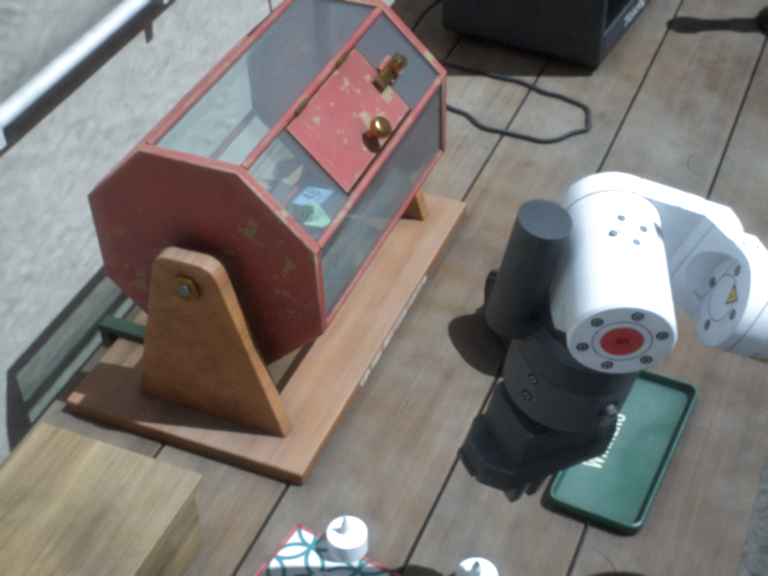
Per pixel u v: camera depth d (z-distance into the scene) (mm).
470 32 1766
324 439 1192
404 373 1278
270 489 1166
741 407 1226
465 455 883
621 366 738
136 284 1184
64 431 1096
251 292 1122
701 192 1498
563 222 736
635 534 1112
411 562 1097
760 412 1220
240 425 1205
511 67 1733
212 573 1095
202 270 1080
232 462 1189
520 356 809
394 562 1098
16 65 1189
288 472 1161
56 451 1078
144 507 1028
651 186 774
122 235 1146
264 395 1160
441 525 1127
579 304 716
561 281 757
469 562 1068
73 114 1297
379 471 1178
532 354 793
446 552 1104
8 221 1237
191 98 1122
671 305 719
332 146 1124
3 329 1273
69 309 1381
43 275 1317
